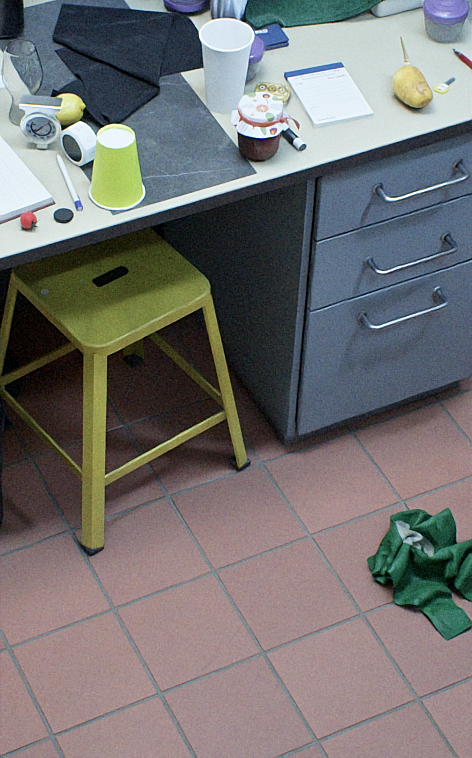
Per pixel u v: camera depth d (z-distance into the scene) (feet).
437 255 10.711
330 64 10.398
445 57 10.534
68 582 10.942
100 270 10.633
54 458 11.621
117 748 10.159
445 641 10.743
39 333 12.399
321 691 10.467
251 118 9.589
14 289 10.676
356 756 10.179
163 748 10.170
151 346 12.351
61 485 11.467
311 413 11.429
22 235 9.343
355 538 11.255
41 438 11.118
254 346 11.599
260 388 11.732
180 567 11.050
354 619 10.831
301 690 10.467
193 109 10.111
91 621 10.750
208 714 10.333
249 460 11.609
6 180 9.566
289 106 10.168
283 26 10.662
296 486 11.531
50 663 10.535
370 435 11.857
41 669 10.504
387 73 10.410
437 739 10.276
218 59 9.800
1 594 10.863
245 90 10.254
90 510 10.897
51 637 10.661
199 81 10.296
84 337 10.244
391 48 10.577
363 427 11.913
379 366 11.424
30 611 10.784
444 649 10.703
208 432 11.824
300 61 10.461
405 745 10.241
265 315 11.260
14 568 11.000
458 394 12.152
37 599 10.846
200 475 11.566
